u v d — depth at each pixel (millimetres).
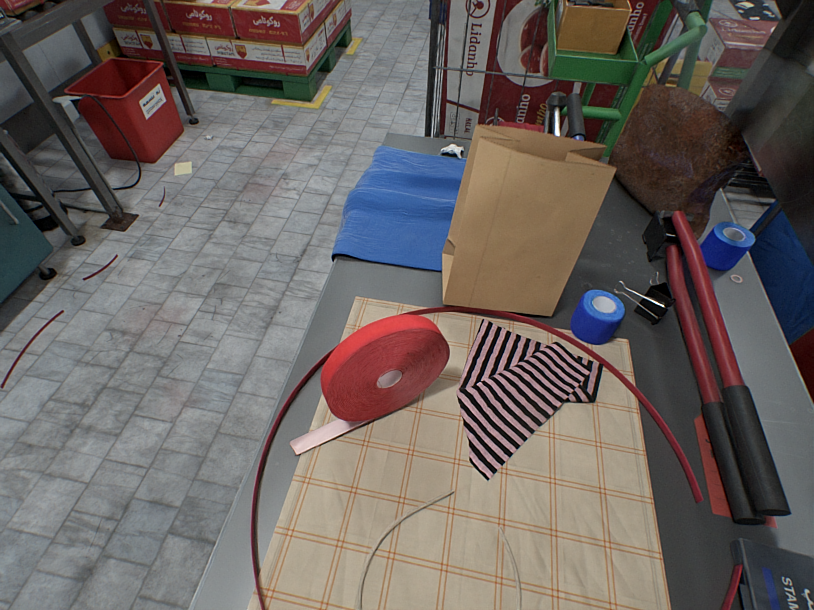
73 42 2545
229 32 2547
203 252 1931
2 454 1368
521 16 1433
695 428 510
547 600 404
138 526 1244
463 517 447
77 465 1348
